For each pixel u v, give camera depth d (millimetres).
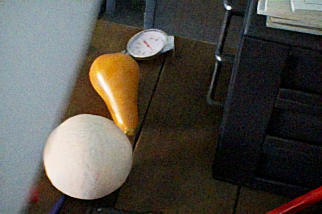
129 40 1094
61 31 117
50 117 124
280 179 891
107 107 989
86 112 979
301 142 830
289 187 885
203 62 1072
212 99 929
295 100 784
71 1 118
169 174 913
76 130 819
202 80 1043
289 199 899
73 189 821
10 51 101
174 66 1060
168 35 1110
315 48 730
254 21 748
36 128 117
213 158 938
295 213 884
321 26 737
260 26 743
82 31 130
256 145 847
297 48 736
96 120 834
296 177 882
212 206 882
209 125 980
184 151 942
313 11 713
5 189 110
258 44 743
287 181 890
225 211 878
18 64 104
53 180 828
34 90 111
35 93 112
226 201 889
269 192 905
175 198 886
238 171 886
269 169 883
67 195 868
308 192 808
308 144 829
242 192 901
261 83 779
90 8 132
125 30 1111
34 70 109
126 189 890
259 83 779
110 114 980
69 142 812
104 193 831
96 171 806
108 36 1097
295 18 726
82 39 132
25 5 102
